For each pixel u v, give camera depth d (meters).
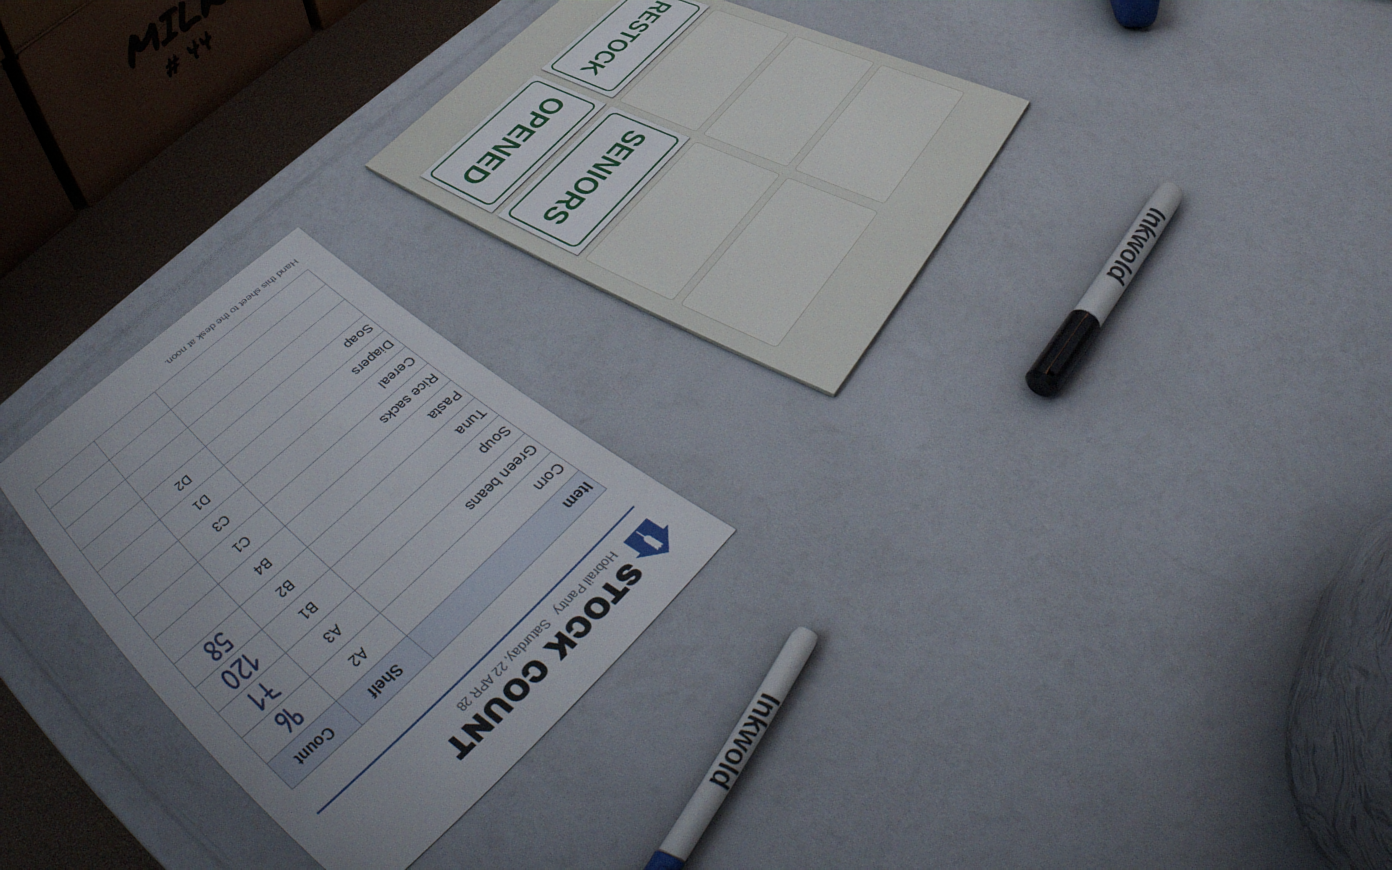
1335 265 0.530
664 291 0.531
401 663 0.376
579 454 0.460
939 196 0.577
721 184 0.587
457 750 0.348
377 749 0.345
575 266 0.543
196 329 0.505
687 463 0.458
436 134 0.617
